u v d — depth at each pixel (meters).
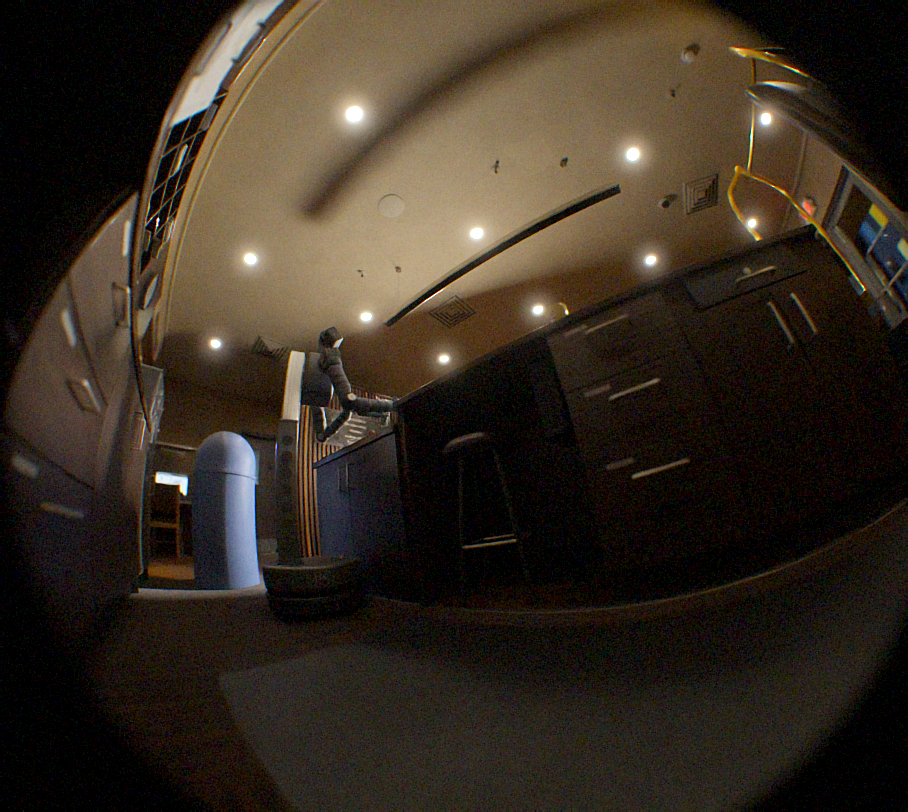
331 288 2.509
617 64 0.747
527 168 1.656
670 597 0.542
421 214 1.967
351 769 0.157
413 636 0.650
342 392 1.133
